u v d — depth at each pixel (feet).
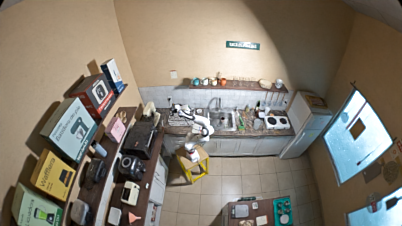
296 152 7.885
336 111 5.600
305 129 6.052
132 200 4.357
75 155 2.349
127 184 4.622
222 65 6.278
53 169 1.595
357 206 2.625
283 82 6.528
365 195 2.369
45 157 1.463
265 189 7.402
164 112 8.273
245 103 7.882
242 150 8.300
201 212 6.795
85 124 2.782
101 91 3.384
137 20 4.638
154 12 4.430
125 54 5.827
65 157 2.416
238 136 7.229
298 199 6.475
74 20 2.277
